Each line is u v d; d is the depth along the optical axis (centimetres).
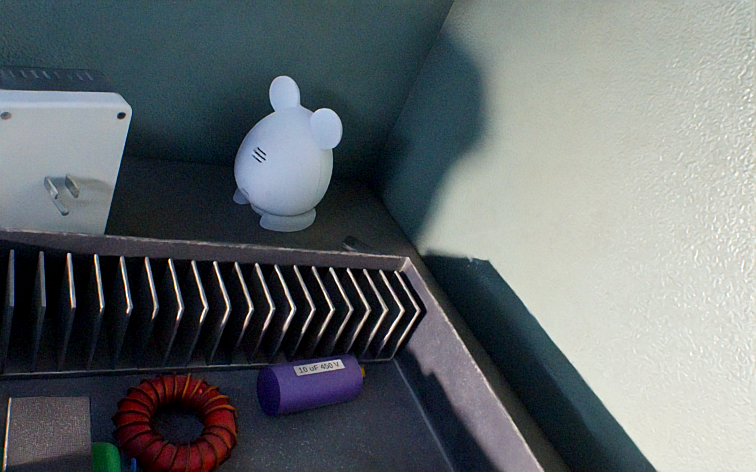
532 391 51.8
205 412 36.1
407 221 66.1
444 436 43.6
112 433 33.3
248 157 53.2
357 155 69.0
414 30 61.7
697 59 41.7
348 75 61.8
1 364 33.7
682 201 42.1
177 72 54.0
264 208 54.8
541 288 51.5
